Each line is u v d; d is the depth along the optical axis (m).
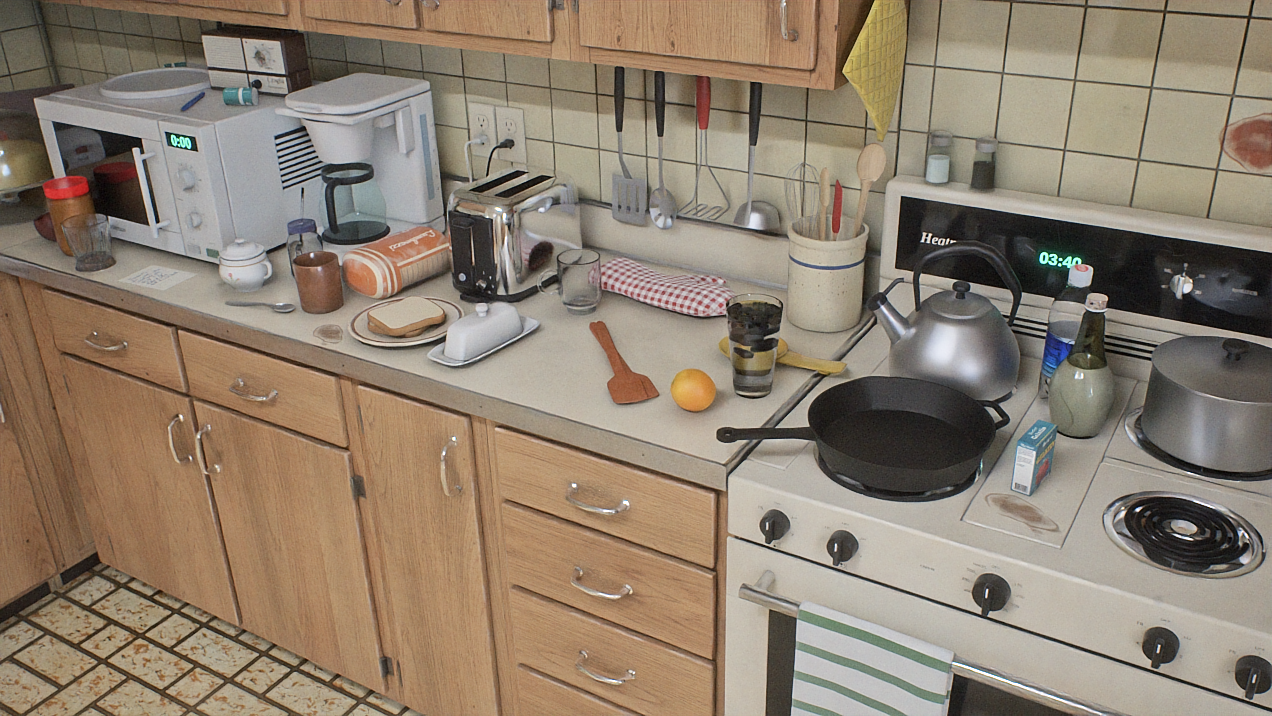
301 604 2.374
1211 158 1.698
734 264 2.200
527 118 2.333
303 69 2.358
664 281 2.104
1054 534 1.464
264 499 2.289
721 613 1.770
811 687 1.588
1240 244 1.666
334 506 2.171
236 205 2.268
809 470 1.612
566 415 1.745
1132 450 1.641
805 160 2.051
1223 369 1.563
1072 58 1.744
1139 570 1.394
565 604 1.957
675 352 1.931
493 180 2.182
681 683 1.859
